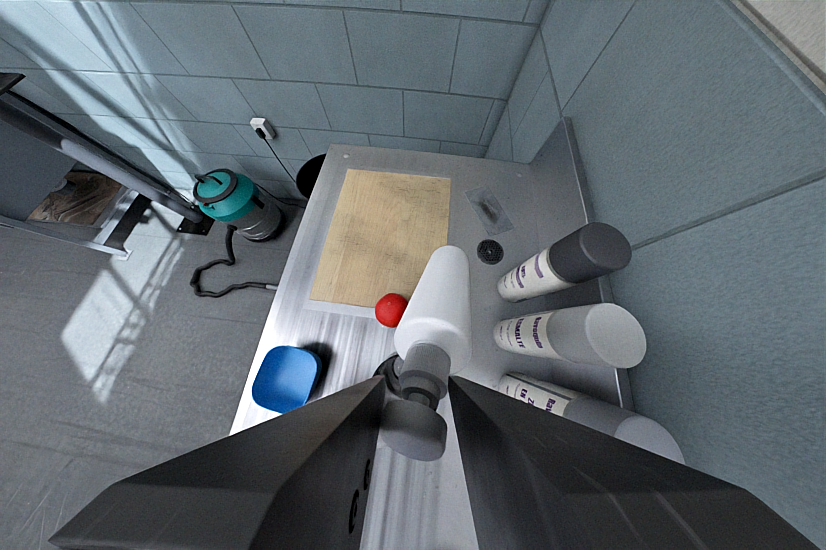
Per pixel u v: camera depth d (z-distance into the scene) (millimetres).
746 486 137
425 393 102
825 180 121
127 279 1302
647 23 244
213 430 1034
